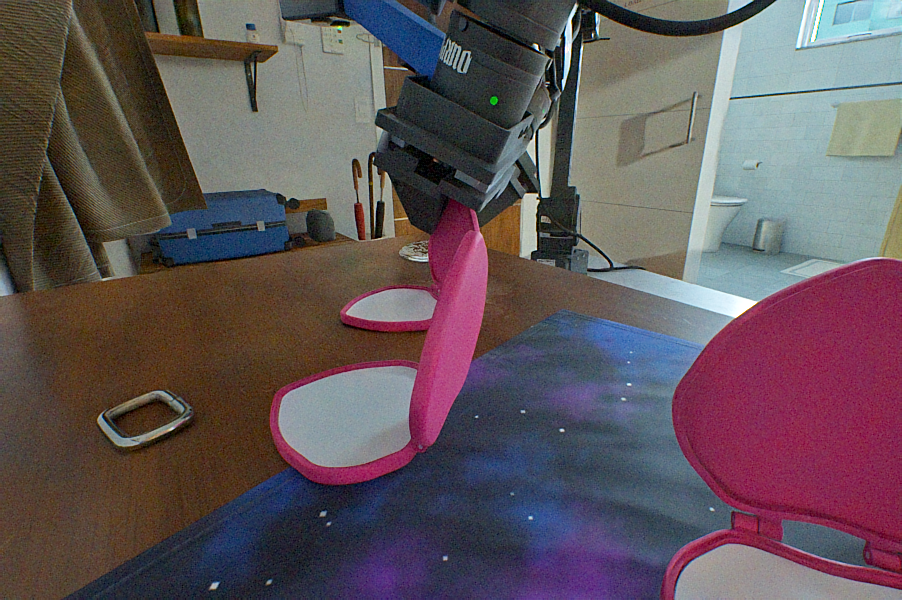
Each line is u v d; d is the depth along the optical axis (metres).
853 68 3.053
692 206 2.248
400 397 0.168
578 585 0.100
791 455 0.103
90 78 0.481
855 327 0.095
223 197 1.627
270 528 0.117
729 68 2.107
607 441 0.148
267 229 1.694
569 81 0.833
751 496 0.108
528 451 0.144
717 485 0.108
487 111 0.224
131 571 0.106
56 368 0.211
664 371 0.192
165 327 0.257
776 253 3.545
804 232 3.483
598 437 0.150
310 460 0.135
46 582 0.106
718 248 3.648
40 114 0.403
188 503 0.129
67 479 0.139
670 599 0.091
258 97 1.890
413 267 0.372
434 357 0.110
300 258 0.411
